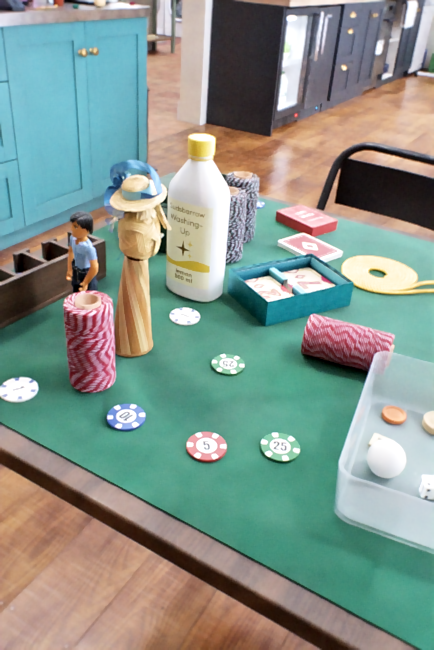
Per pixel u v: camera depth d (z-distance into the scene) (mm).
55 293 780
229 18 4248
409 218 1440
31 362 670
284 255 957
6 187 2395
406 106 5819
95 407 612
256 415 618
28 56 2282
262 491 530
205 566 466
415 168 4023
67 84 2501
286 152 4153
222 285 820
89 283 696
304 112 5045
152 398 630
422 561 479
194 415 612
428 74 1932
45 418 593
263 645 1163
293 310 779
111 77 2720
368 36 5605
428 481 527
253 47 4250
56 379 647
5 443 563
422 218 1418
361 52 5603
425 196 1394
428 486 522
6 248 2579
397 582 461
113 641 1150
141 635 1164
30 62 2299
